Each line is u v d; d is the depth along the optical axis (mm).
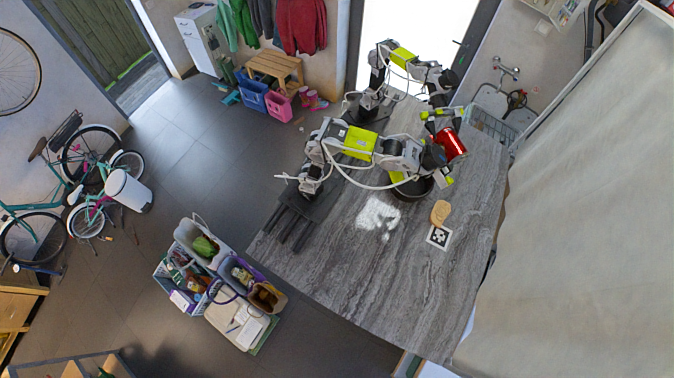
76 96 1383
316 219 884
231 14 1873
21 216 1018
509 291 629
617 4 482
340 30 1680
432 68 682
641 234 266
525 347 452
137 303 1438
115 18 2068
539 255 600
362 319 771
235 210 1863
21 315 993
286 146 2155
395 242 898
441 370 1069
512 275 677
